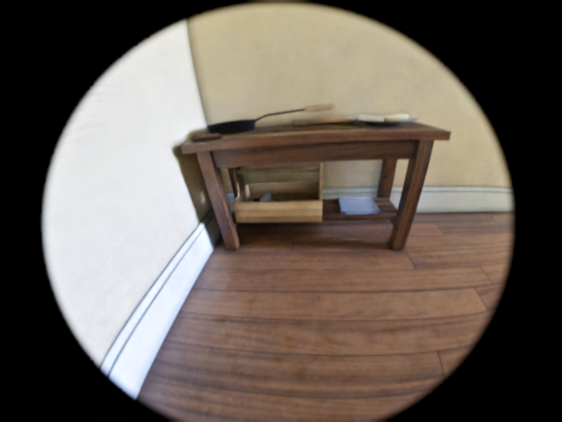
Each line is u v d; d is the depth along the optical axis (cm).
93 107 37.2
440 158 89.8
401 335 52.6
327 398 41.9
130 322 46.7
